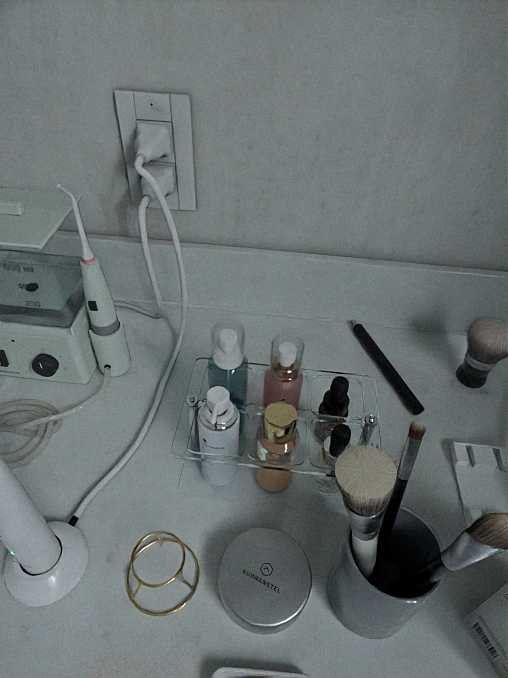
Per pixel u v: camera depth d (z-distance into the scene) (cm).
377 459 23.5
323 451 37.3
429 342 54.9
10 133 46.7
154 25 38.7
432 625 33.8
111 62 41.0
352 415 47.0
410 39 37.2
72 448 43.4
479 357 46.8
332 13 36.7
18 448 43.3
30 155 48.1
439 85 39.2
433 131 41.8
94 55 40.8
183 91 42.0
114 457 42.9
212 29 38.4
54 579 33.7
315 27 37.4
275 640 32.9
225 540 37.8
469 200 45.9
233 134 44.1
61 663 31.6
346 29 37.3
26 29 40.0
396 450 44.2
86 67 41.6
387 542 32.1
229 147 45.1
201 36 38.8
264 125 43.2
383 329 56.2
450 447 44.2
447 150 42.8
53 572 33.7
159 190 41.6
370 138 42.9
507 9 35.2
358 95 40.5
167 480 41.4
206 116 43.3
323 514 39.6
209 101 42.3
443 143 42.4
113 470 41.3
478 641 32.9
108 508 39.4
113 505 39.6
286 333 55.3
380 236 49.8
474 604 34.9
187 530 38.3
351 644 32.8
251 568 34.0
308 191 47.2
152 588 35.1
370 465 23.3
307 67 39.5
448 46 37.3
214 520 38.9
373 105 40.9
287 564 34.3
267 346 53.7
